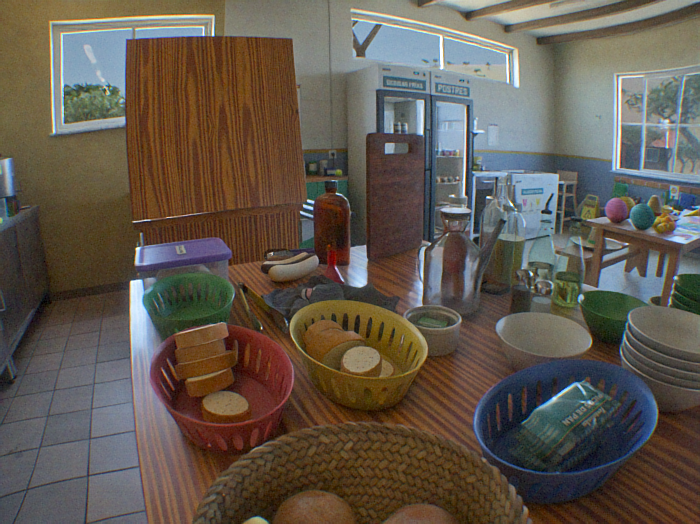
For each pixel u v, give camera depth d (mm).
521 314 569
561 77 5389
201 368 471
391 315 576
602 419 310
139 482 1311
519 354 471
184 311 739
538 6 3824
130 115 1627
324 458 333
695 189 3876
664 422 365
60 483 1232
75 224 3092
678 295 463
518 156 5438
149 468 349
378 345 589
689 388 340
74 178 2999
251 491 292
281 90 1947
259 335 517
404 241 1133
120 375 2064
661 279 3333
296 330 556
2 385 1816
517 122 5285
